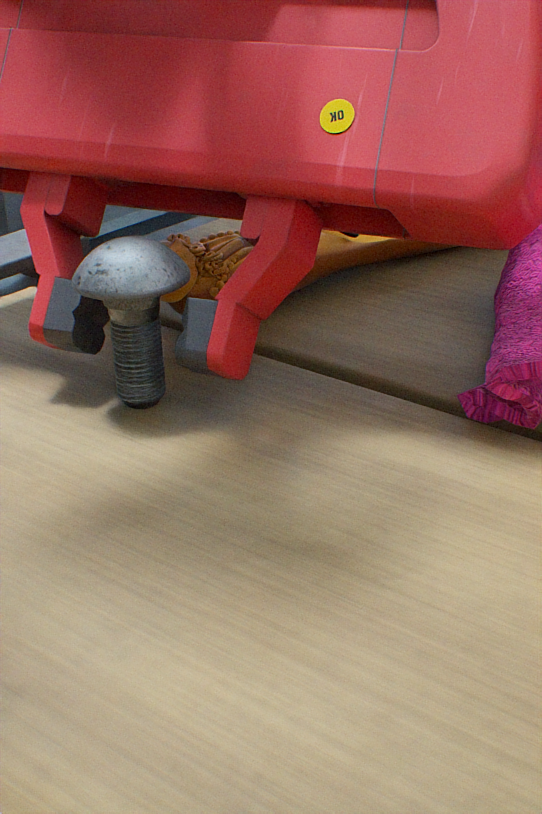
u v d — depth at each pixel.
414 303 0.421
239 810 0.212
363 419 0.344
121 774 0.221
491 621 0.258
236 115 0.335
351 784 0.216
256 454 0.328
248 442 0.335
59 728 0.233
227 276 0.400
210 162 0.335
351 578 0.274
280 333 0.403
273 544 0.288
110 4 0.360
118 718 0.235
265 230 0.334
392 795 0.214
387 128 0.318
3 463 0.329
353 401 0.355
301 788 0.216
